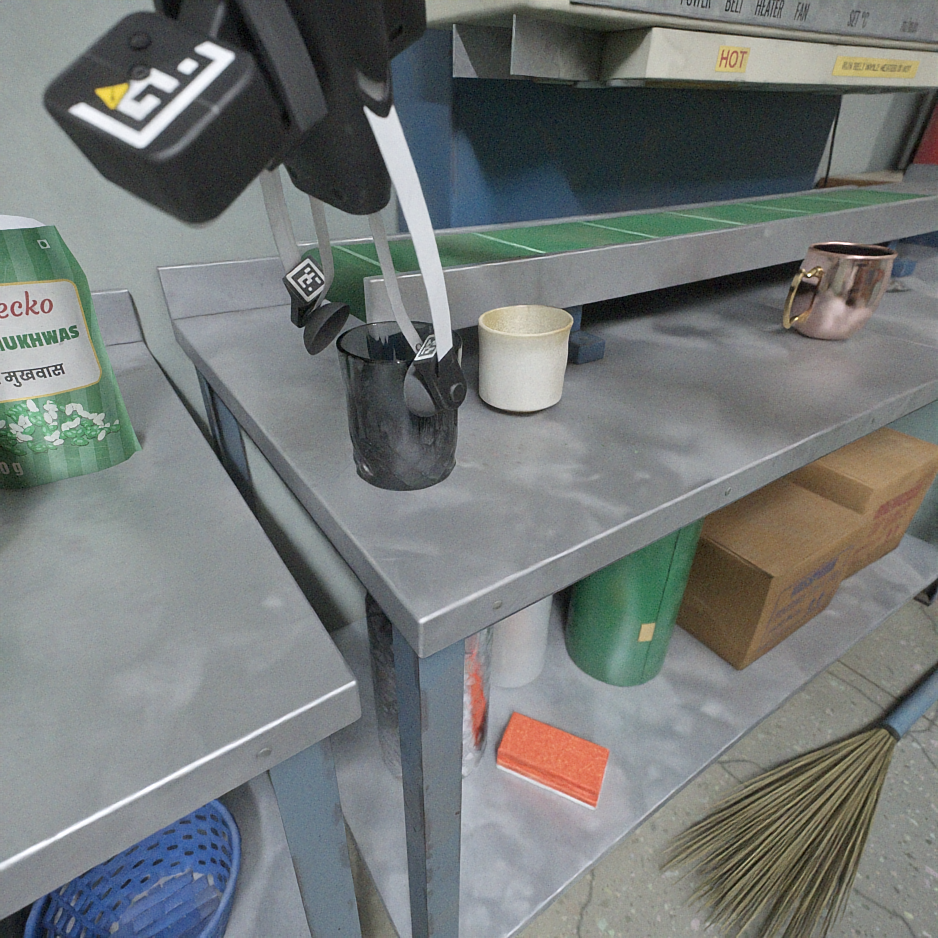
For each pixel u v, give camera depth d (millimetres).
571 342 606
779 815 924
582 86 611
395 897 731
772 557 959
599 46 571
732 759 1034
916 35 745
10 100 565
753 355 643
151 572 356
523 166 705
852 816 928
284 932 700
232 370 577
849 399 546
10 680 290
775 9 594
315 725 287
